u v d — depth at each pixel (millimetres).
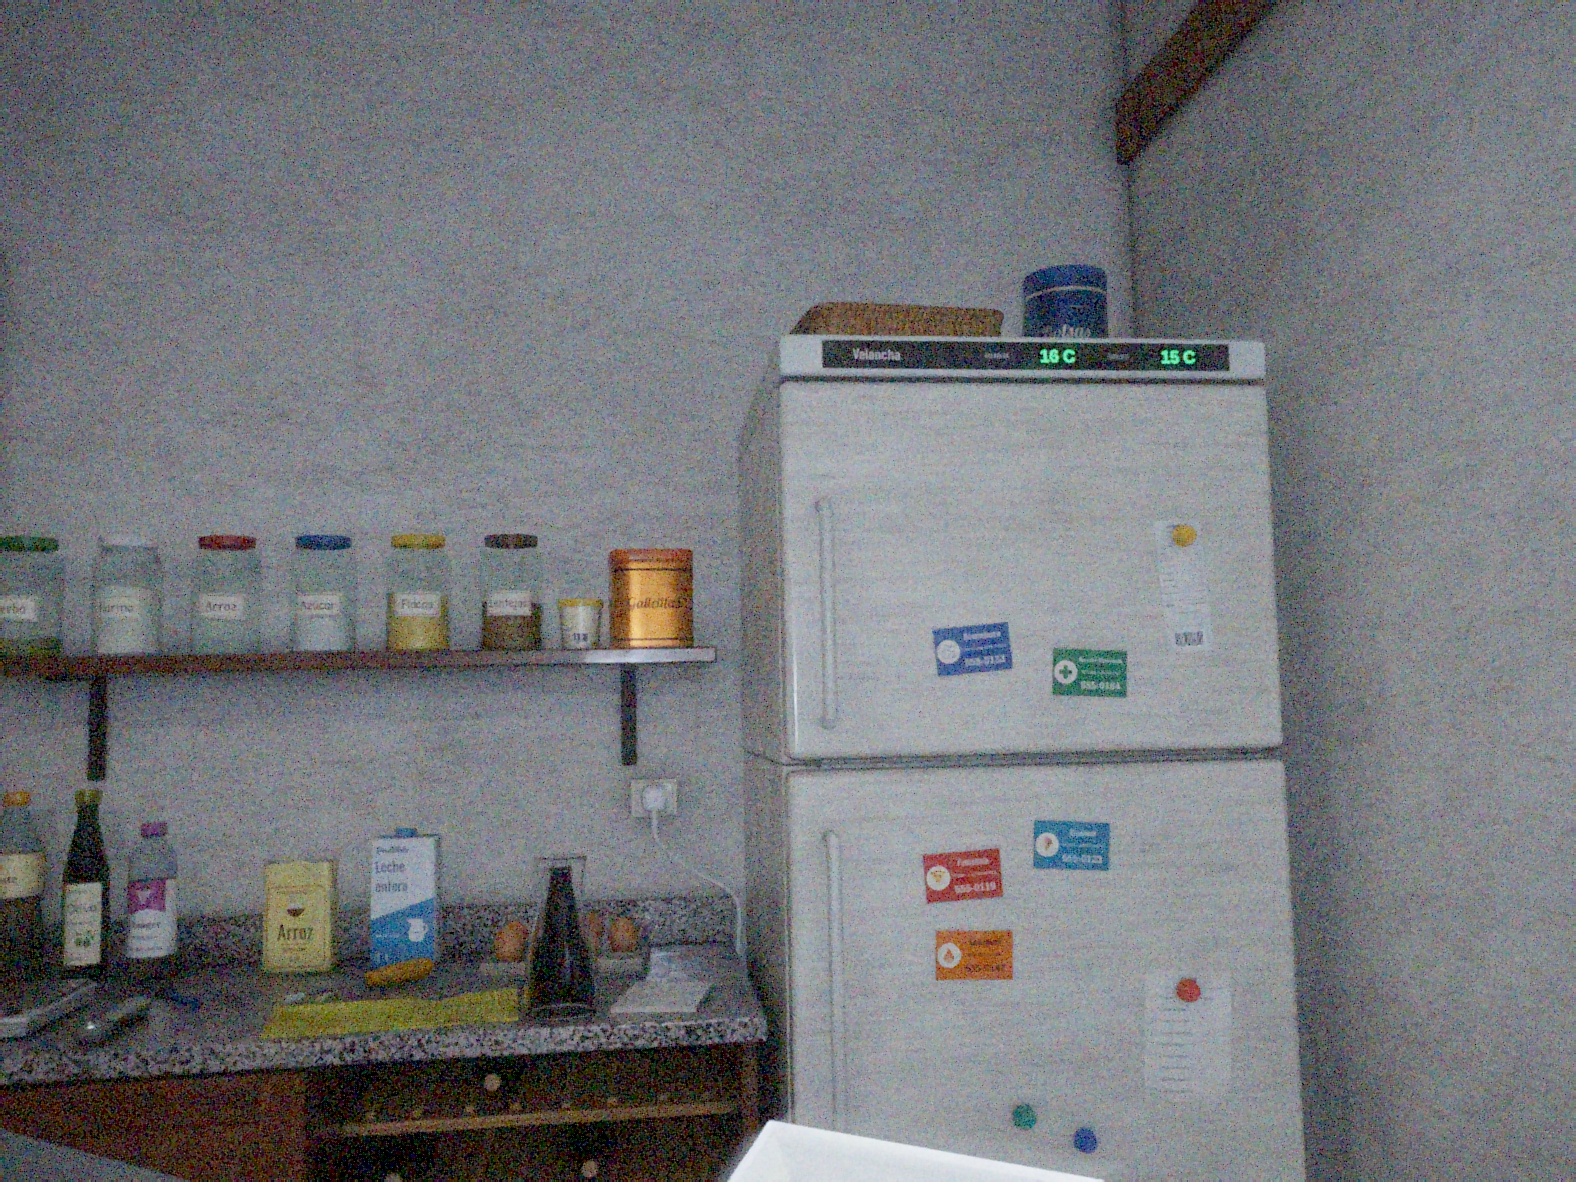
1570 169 1283
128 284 2163
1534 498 1336
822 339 1613
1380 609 1607
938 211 2337
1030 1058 1574
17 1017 1634
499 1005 1725
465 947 2123
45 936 2051
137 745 2109
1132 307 2366
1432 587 1504
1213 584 1647
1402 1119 1578
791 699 1575
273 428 2172
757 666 1915
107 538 1994
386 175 2227
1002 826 1592
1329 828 1729
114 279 2161
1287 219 1820
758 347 2279
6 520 2113
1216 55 1989
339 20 2238
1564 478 1294
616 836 2186
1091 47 2395
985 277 2338
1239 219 1960
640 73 2292
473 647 2183
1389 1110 1604
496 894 2156
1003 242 2347
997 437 1629
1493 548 1399
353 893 2130
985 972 1574
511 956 1925
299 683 2146
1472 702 1436
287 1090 1586
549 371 2233
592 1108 1808
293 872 2002
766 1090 1856
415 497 2191
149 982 1954
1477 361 1422
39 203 2157
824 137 2323
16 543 1975
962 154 2350
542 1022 1642
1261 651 1648
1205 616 1642
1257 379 1683
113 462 2139
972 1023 1569
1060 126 2376
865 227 2319
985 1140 1560
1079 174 2374
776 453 1660
